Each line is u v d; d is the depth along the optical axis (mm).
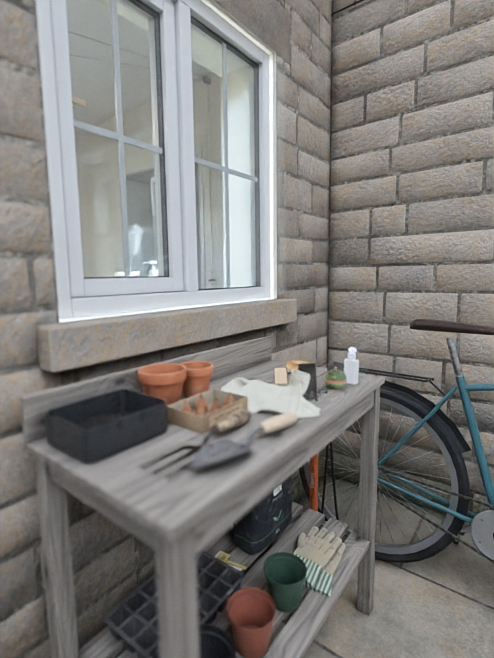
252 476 666
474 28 1578
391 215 1858
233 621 949
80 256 1007
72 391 864
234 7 1348
